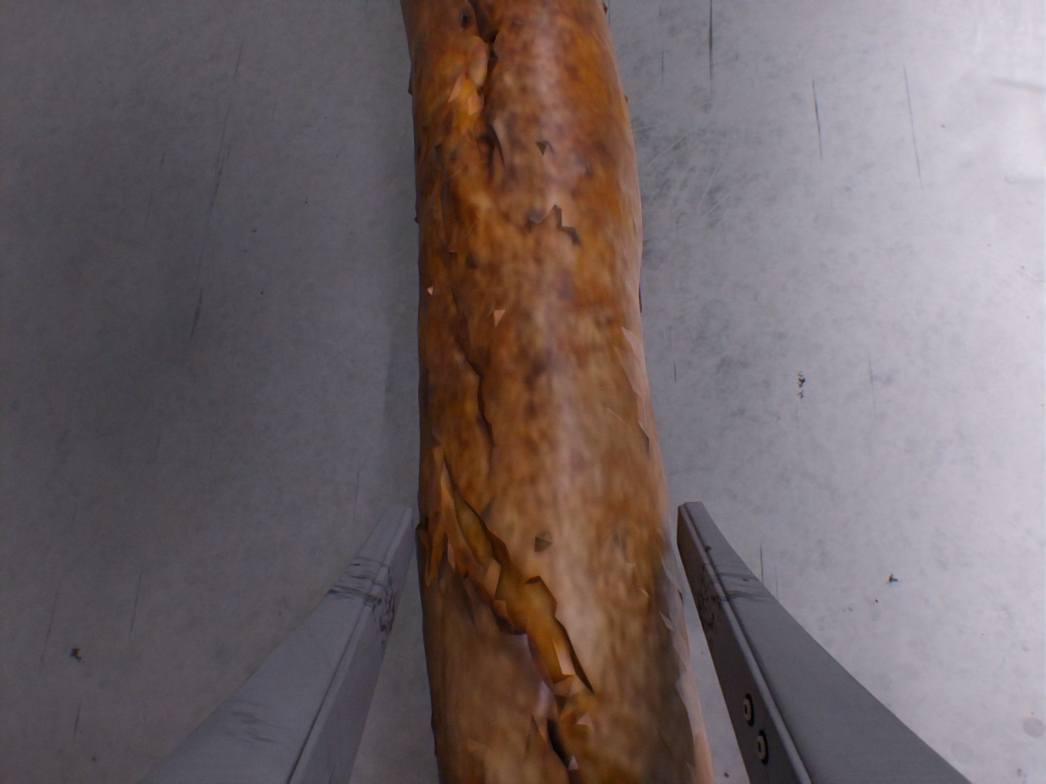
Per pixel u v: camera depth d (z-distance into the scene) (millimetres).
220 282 227
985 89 207
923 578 171
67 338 229
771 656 105
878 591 171
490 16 193
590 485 147
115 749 187
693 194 211
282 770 86
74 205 246
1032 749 157
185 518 204
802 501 180
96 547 205
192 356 220
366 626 118
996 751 158
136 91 258
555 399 152
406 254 220
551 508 143
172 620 195
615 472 150
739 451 186
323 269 223
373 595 125
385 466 200
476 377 161
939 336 188
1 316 236
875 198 202
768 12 227
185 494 206
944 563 171
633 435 157
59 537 208
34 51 272
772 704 97
